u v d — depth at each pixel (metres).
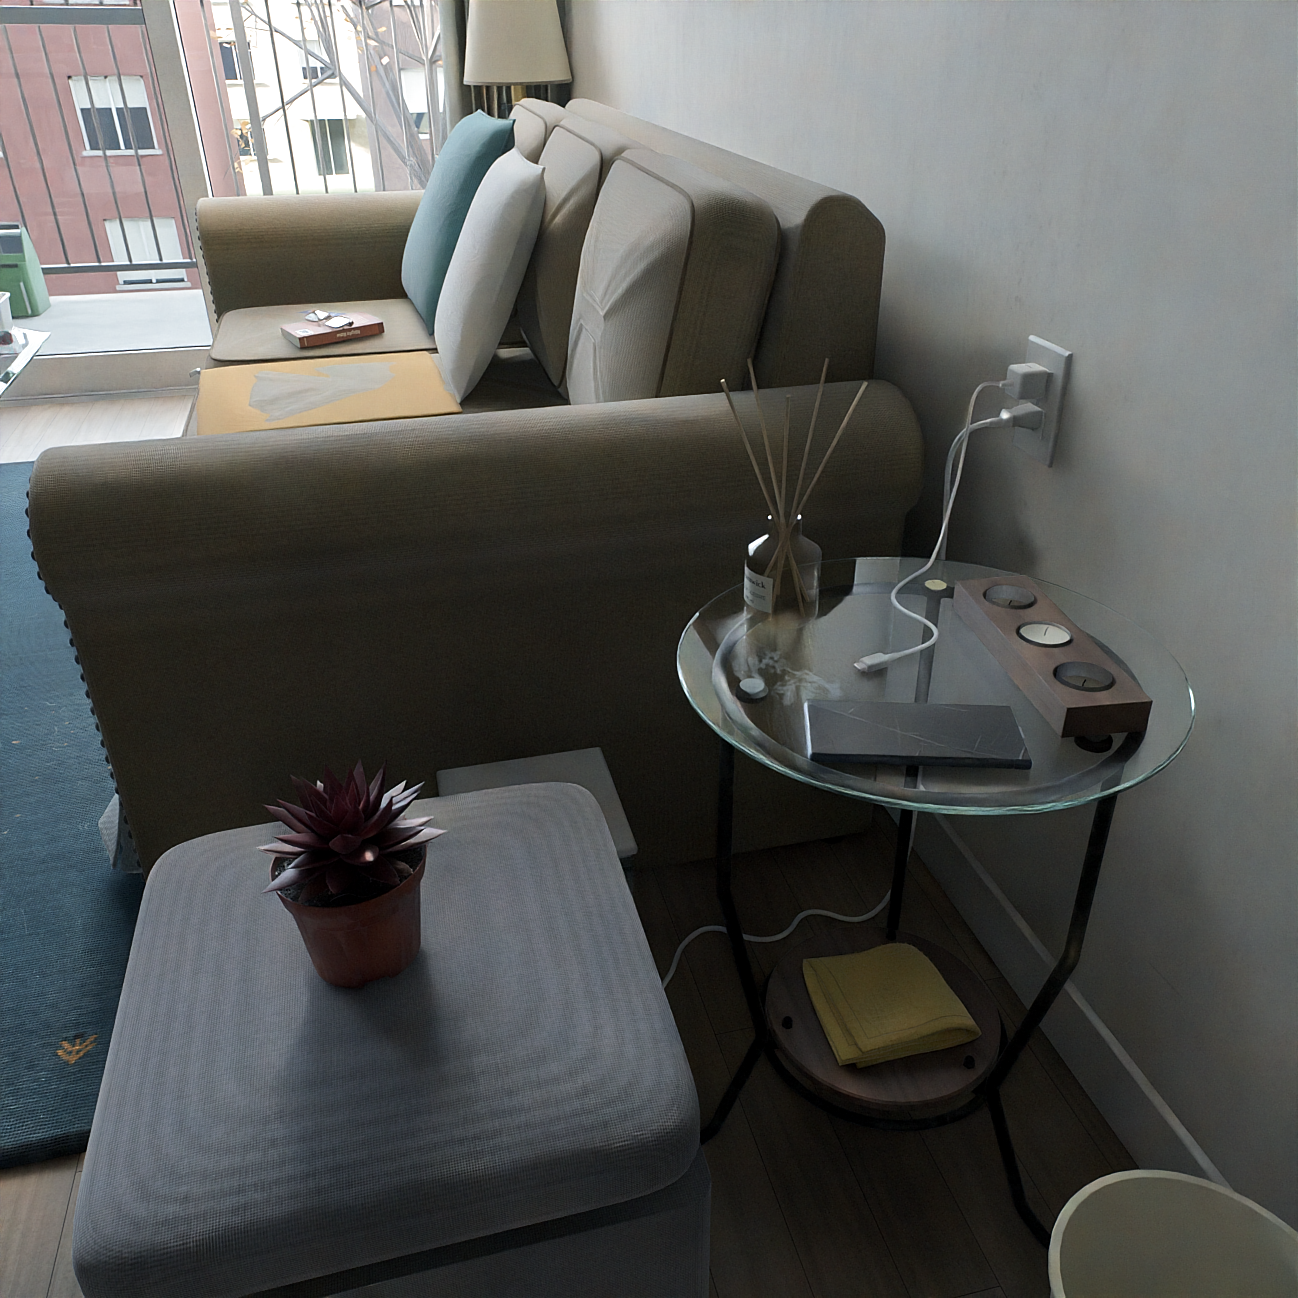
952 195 1.264
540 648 1.298
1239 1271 0.866
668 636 1.331
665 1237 0.737
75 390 3.391
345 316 2.380
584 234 1.773
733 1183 1.124
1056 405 1.111
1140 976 1.109
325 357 2.246
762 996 1.148
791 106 1.679
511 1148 0.692
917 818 1.534
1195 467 0.942
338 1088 0.722
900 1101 1.017
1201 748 0.979
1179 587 0.979
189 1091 0.725
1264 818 0.918
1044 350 1.119
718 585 1.314
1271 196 0.833
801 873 1.519
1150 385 0.983
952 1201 1.107
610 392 1.458
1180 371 0.945
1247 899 0.950
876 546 1.340
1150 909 1.079
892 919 1.208
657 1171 0.707
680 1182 0.742
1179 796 1.016
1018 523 1.214
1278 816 0.903
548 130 2.159
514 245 1.826
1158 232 0.951
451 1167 0.682
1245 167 0.854
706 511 1.224
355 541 1.145
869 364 1.393
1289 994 0.919
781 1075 1.069
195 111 3.185
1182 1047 1.062
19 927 1.442
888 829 1.598
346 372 2.079
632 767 1.411
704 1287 0.783
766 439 0.940
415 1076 0.729
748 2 1.797
